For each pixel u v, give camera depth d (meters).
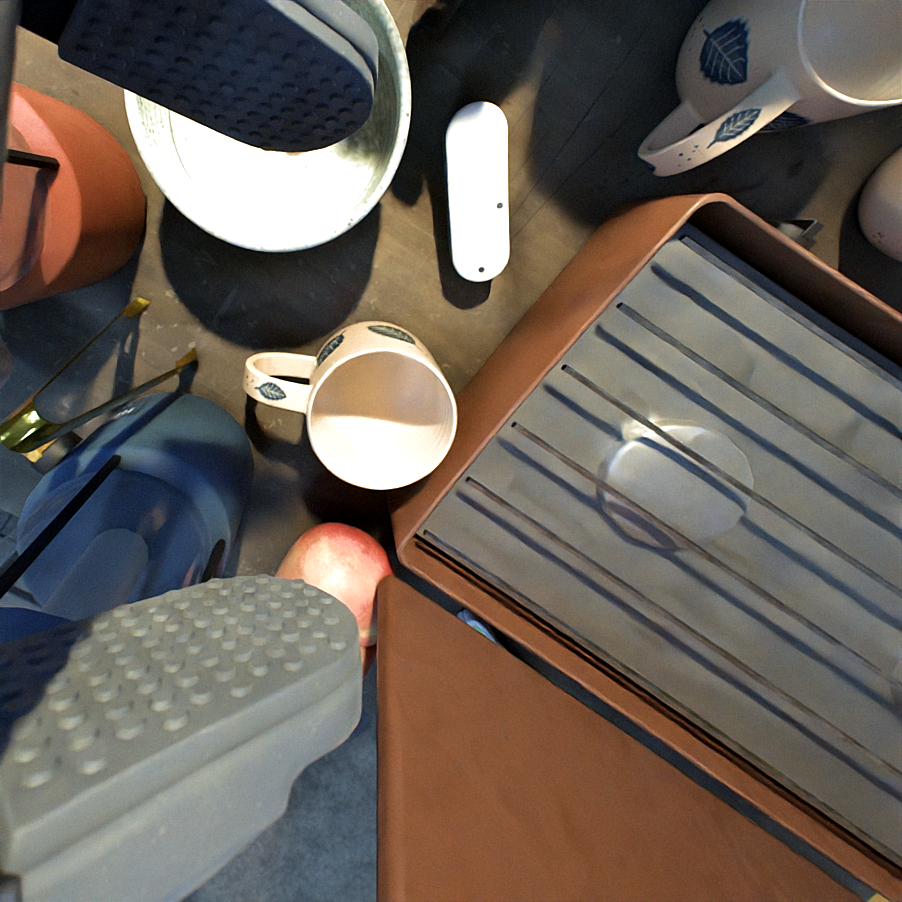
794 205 0.324
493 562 0.331
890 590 0.308
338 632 0.080
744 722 0.356
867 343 0.314
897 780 0.364
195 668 0.070
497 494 0.320
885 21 0.275
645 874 0.253
